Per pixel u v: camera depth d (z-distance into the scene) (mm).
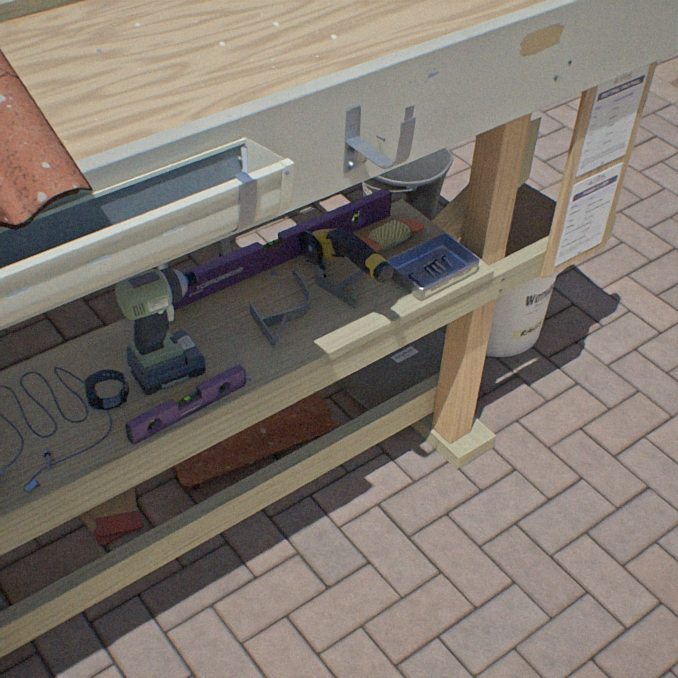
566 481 2465
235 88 1401
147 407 1736
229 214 1272
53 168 1176
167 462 1749
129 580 2076
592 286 3004
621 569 2288
